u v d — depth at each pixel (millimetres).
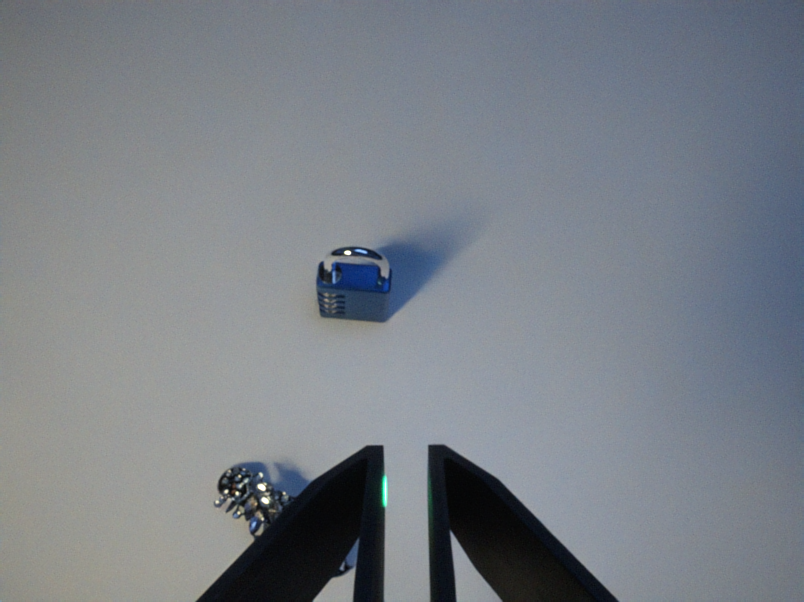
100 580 351
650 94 495
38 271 410
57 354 392
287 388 395
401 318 417
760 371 422
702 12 528
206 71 473
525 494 383
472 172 459
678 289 438
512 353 414
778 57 517
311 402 393
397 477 381
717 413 409
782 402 415
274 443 383
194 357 398
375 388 399
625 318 428
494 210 450
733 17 529
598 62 502
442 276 429
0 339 393
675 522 384
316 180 448
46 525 359
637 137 480
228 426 385
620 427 402
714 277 443
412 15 506
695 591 371
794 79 510
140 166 442
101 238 421
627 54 507
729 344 427
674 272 443
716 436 404
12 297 403
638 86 497
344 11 502
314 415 391
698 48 515
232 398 391
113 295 408
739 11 532
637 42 512
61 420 379
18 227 420
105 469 371
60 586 349
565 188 460
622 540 378
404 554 367
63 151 441
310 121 464
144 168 441
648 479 392
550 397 405
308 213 438
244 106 465
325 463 381
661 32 518
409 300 421
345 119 467
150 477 371
